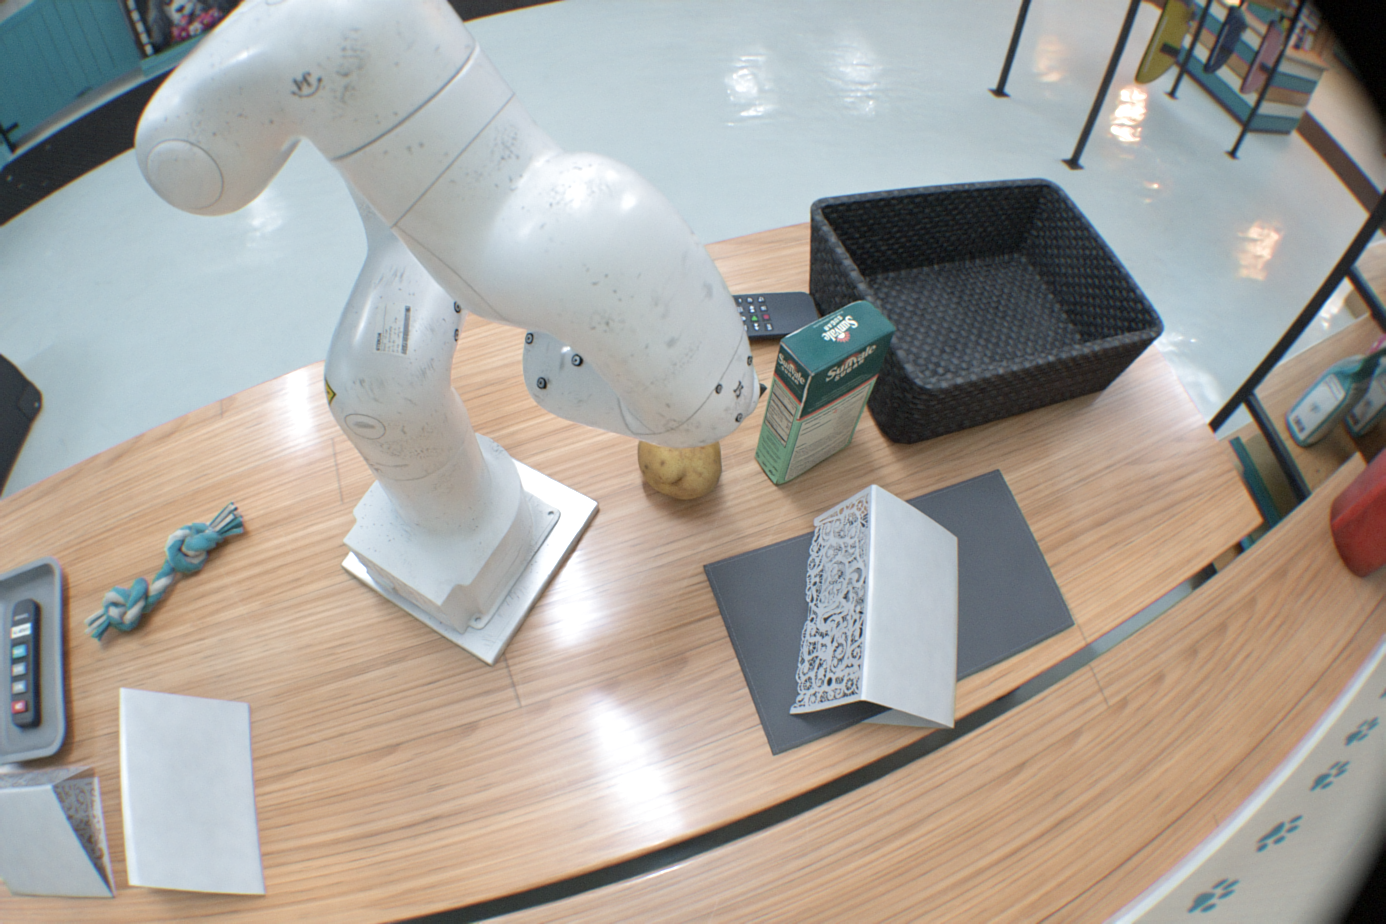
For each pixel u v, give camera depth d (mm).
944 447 715
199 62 226
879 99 2289
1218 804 523
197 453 725
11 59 2159
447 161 262
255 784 563
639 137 2152
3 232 2235
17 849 464
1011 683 600
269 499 697
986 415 701
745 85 2307
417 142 252
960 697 597
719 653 623
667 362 323
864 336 558
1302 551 647
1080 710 586
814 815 559
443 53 238
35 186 2373
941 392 611
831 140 2154
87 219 2172
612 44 2460
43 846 470
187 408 1708
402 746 585
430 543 576
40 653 605
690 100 2256
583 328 301
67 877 478
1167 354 1764
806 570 653
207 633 629
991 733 583
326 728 591
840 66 2395
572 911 525
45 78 2388
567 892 1199
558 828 555
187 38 2652
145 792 490
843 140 2156
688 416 352
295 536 678
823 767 574
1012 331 779
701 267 321
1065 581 643
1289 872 321
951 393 621
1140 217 2055
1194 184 2199
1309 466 1016
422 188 268
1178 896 443
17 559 662
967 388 623
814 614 633
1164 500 681
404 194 270
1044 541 664
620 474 705
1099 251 708
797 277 821
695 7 2624
